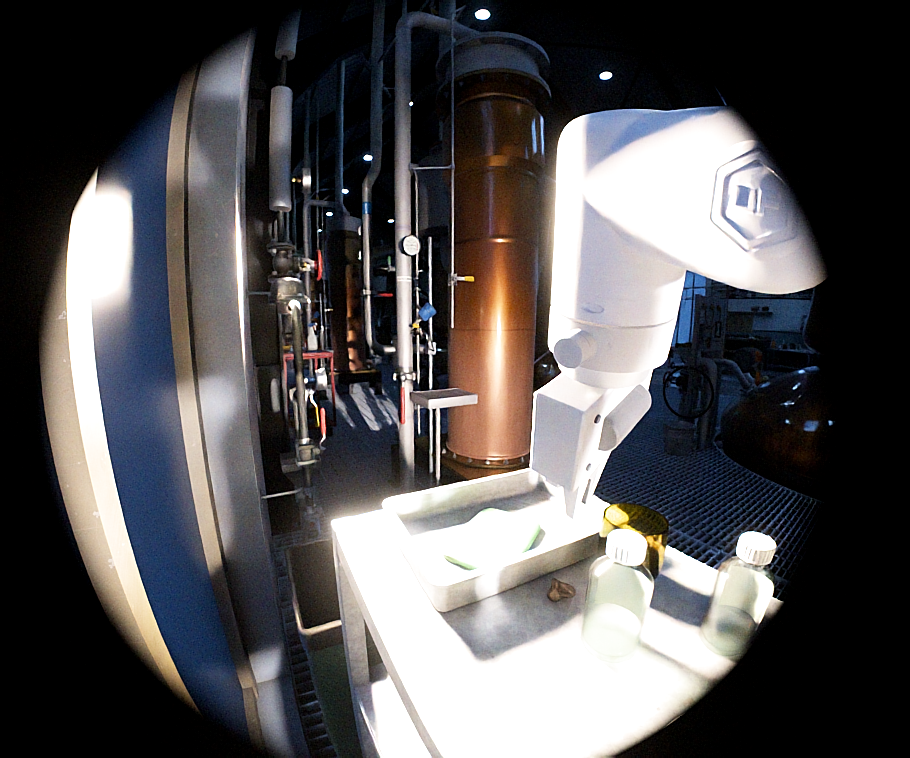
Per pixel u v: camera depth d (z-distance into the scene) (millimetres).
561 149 171
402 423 1926
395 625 356
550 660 309
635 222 148
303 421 1013
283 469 1165
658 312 179
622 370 196
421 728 259
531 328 2074
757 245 104
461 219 1959
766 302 9050
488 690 280
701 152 111
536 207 1977
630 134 137
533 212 1950
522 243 1926
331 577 934
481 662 310
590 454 227
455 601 374
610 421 219
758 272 111
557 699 267
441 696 275
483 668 303
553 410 212
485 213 1879
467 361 2060
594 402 203
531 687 281
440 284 8743
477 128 1781
